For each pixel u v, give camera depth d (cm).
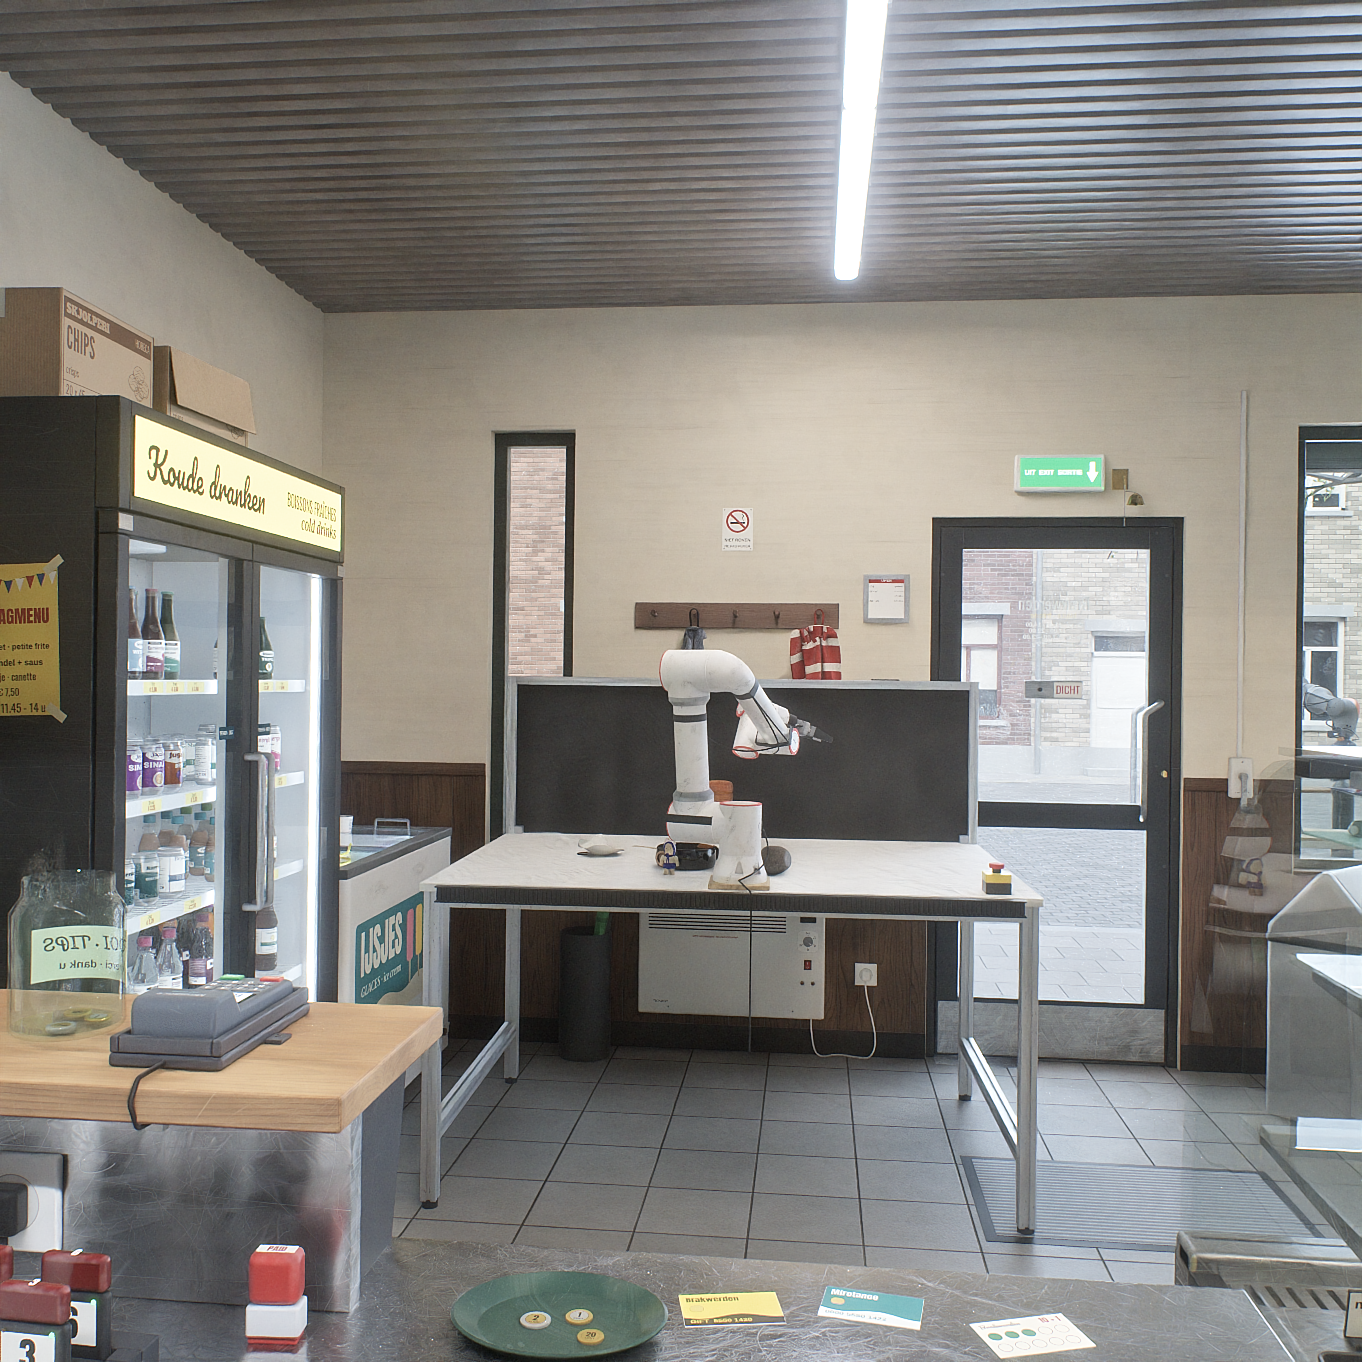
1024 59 299.8
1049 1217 346.2
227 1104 100.3
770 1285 113.4
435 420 512.7
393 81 314.9
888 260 446.8
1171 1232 337.3
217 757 305.6
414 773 512.1
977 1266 317.5
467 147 356.2
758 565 498.4
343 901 377.2
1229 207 392.7
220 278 428.1
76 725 248.1
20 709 249.2
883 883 355.6
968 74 307.8
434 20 286.2
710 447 500.6
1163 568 484.9
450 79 313.5
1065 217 401.2
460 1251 119.3
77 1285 90.8
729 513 499.5
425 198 393.6
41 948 120.7
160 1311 107.4
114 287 363.6
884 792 452.0
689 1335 104.6
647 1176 372.2
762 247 434.4
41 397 249.0
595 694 459.8
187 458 273.0
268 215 408.6
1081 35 288.3
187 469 273.1
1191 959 480.4
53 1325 86.4
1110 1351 102.9
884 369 493.3
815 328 496.2
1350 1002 99.1
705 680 342.8
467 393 511.3
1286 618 476.9
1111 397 484.0
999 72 306.9
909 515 492.1
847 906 334.9
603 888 342.8
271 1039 113.4
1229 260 442.6
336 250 442.0
